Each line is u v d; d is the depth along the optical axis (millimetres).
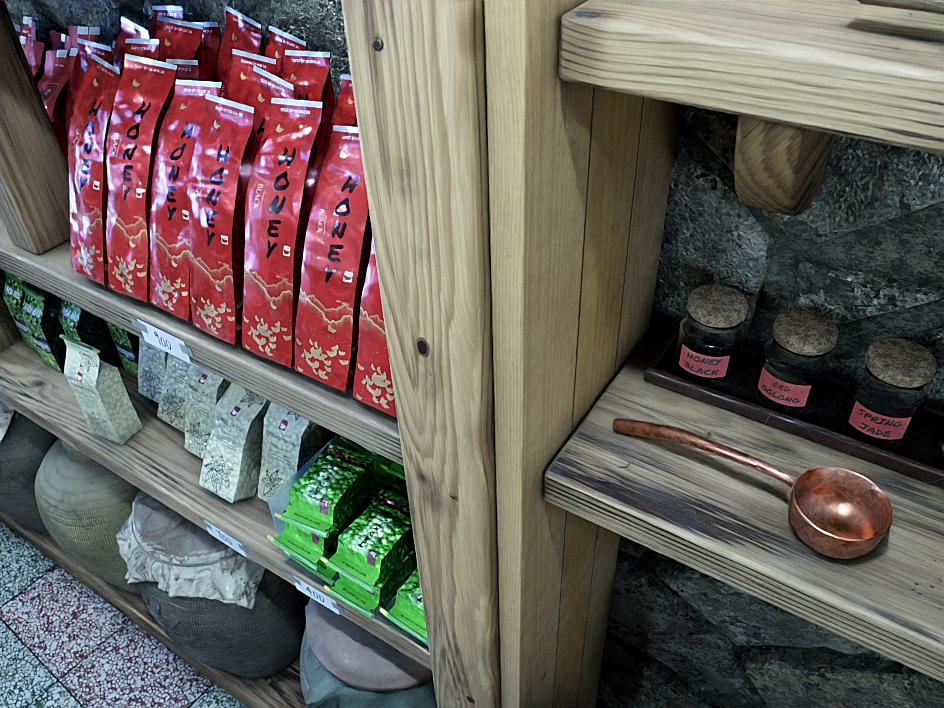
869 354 654
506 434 626
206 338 854
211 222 771
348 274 709
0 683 1748
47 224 999
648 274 774
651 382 767
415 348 603
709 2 446
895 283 690
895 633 558
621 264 690
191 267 817
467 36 424
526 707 940
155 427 1321
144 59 830
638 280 751
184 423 1273
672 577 1095
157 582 1346
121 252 876
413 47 444
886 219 663
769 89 396
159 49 876
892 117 371
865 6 432
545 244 534
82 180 878
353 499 1024
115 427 1262
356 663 1144
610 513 664
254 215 747
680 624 1154
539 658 914
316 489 997
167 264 842
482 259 522
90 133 860
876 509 608
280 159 727
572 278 598
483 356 573
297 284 757
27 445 1686
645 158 653
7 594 1934
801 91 388
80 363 1211
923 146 371
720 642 1138
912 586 580
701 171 741
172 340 882
